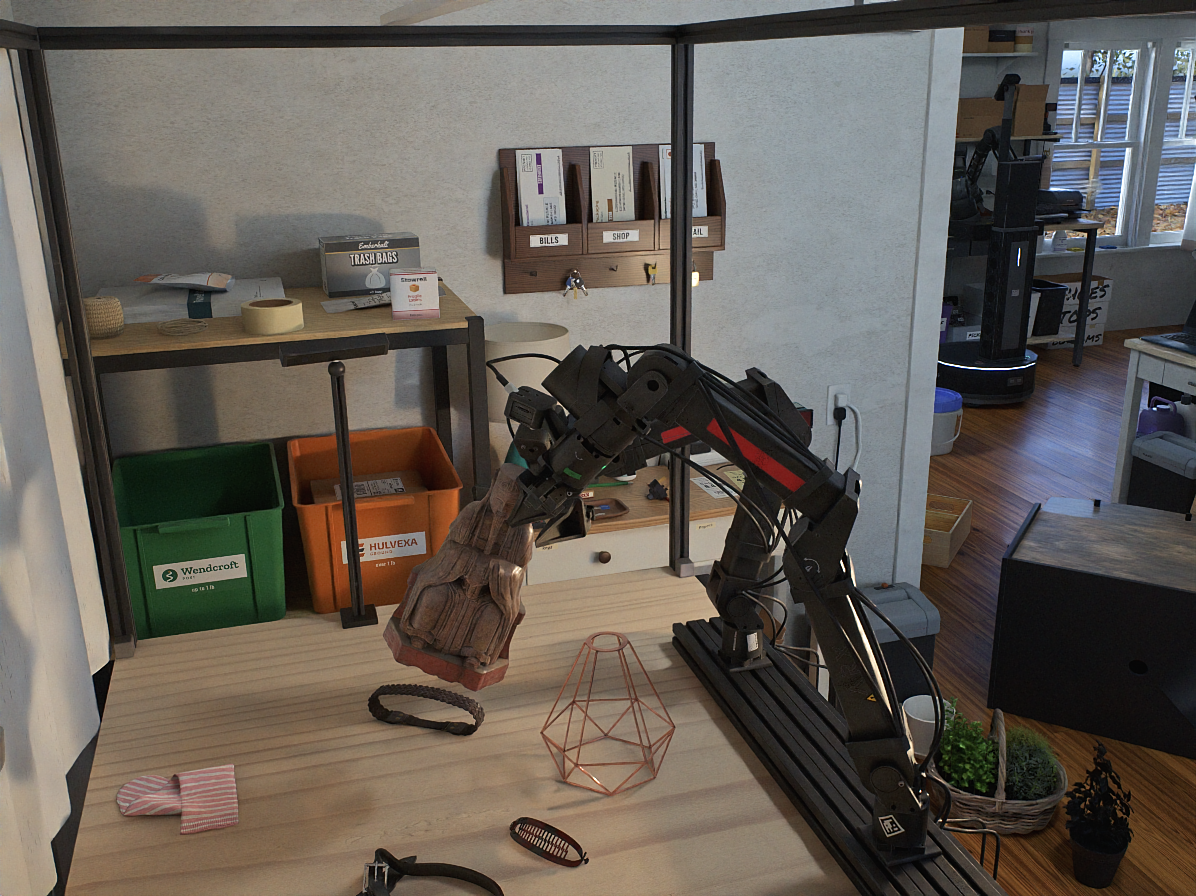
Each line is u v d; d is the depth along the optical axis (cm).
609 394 122.2
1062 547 328.5
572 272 278.8
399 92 255.8
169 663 183.5
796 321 302.8
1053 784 273.8
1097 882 258.8
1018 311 609.7
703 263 288.7
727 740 160.5
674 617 196.5
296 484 252.4
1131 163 767.2
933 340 315.4
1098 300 745.8
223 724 166.1
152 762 157.2
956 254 655.2
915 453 324.8
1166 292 801.9
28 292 161.8
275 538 227.5
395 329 219.0
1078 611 311.3
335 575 233.4
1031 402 632.0
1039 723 325.2
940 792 280.1
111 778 153.7
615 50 267.4
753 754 157.1
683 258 196.9
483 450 231.5
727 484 148.2
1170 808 287.5
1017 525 464.4
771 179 288.7
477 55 258.4
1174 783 297.4
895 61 289.4
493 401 258.8
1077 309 743.1
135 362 206.5
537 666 181.1
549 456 127.6
